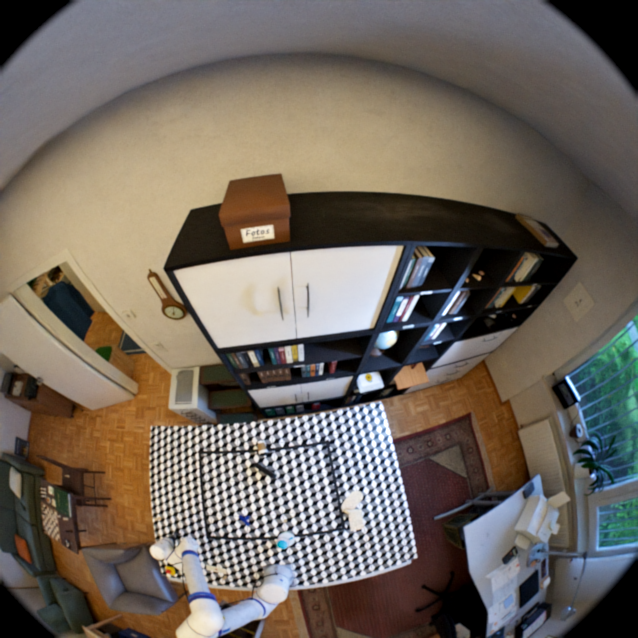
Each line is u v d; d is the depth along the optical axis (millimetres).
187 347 1682
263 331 985
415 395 2410
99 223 723
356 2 86
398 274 799
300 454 1456
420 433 2145
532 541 695
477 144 675
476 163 762
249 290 772
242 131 619
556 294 1380
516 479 1638
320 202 814
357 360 1467
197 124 552
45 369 1274
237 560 966
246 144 665
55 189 478
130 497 1594
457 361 1836
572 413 1246
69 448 1733
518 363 1976
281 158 738
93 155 472
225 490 1278
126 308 1206
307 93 533
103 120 381
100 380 1784
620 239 519
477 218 845
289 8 111
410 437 2129
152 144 554
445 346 1515
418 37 163
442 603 835
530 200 905
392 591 1118
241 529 1116
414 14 86
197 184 751
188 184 739
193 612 316
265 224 591
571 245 1086
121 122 427
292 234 678
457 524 1310
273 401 1823
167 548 735
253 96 515
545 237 798
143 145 542
